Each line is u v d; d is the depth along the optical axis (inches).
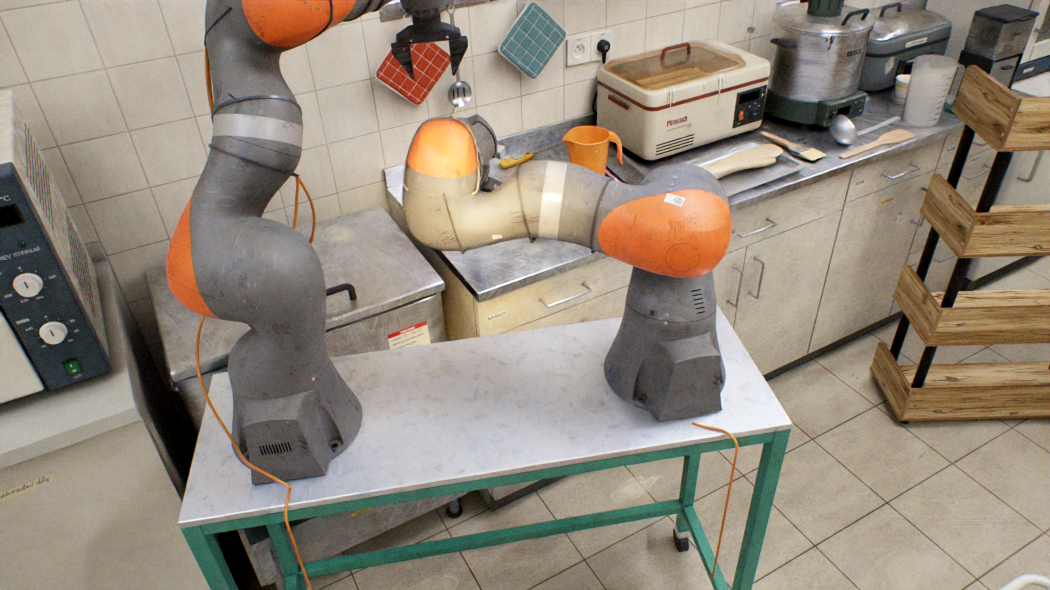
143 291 78.63
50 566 62.42
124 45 66.41
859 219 95.27
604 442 54.12
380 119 81.81
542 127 92.14
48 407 57.83
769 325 97.62
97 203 72.00
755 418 55.49
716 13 97.21
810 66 90.29
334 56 75.90
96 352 58.14
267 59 47.99
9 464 54.97
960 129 94.71
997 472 93.69
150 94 69.42
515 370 60.58
